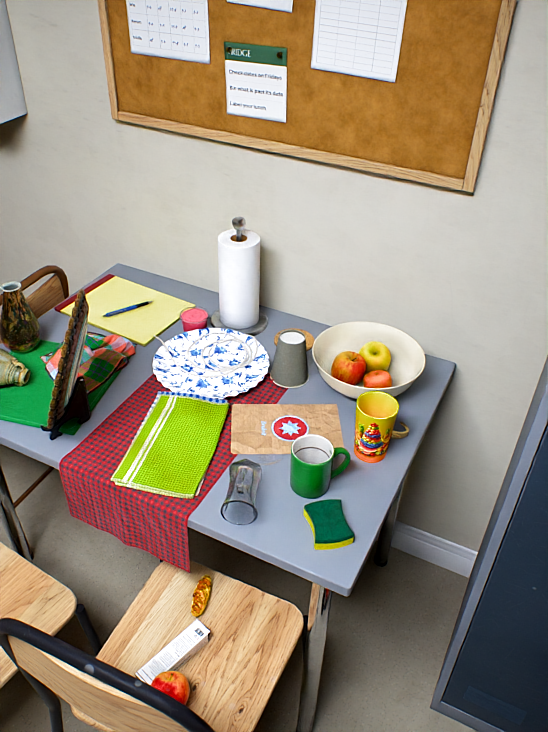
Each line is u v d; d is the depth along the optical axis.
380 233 1.501
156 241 1.825
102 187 1.806
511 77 1.208
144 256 1.877
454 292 1.498
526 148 1.263
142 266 1.902
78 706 0.982
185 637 1.283
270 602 1.383
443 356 1.605
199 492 1.241
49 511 2.129
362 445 1.292
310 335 1.646
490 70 1.196
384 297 1.590
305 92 1.383
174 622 1.341
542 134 1.237
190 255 1.796
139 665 1.269
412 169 1.367
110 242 1.908
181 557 1.268
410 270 1.518
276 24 1.333
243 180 1.589
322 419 1.410
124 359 1.538
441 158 1.330
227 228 1.690
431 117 1.296
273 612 1.365
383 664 1.756
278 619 1.353
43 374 1.504
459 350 1.576
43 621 1.336
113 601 1.881
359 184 1.459
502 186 1.322
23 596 1.379
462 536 1.913
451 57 1.221
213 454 1.320
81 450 1.319
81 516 1.366
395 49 1.256
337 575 1.107
